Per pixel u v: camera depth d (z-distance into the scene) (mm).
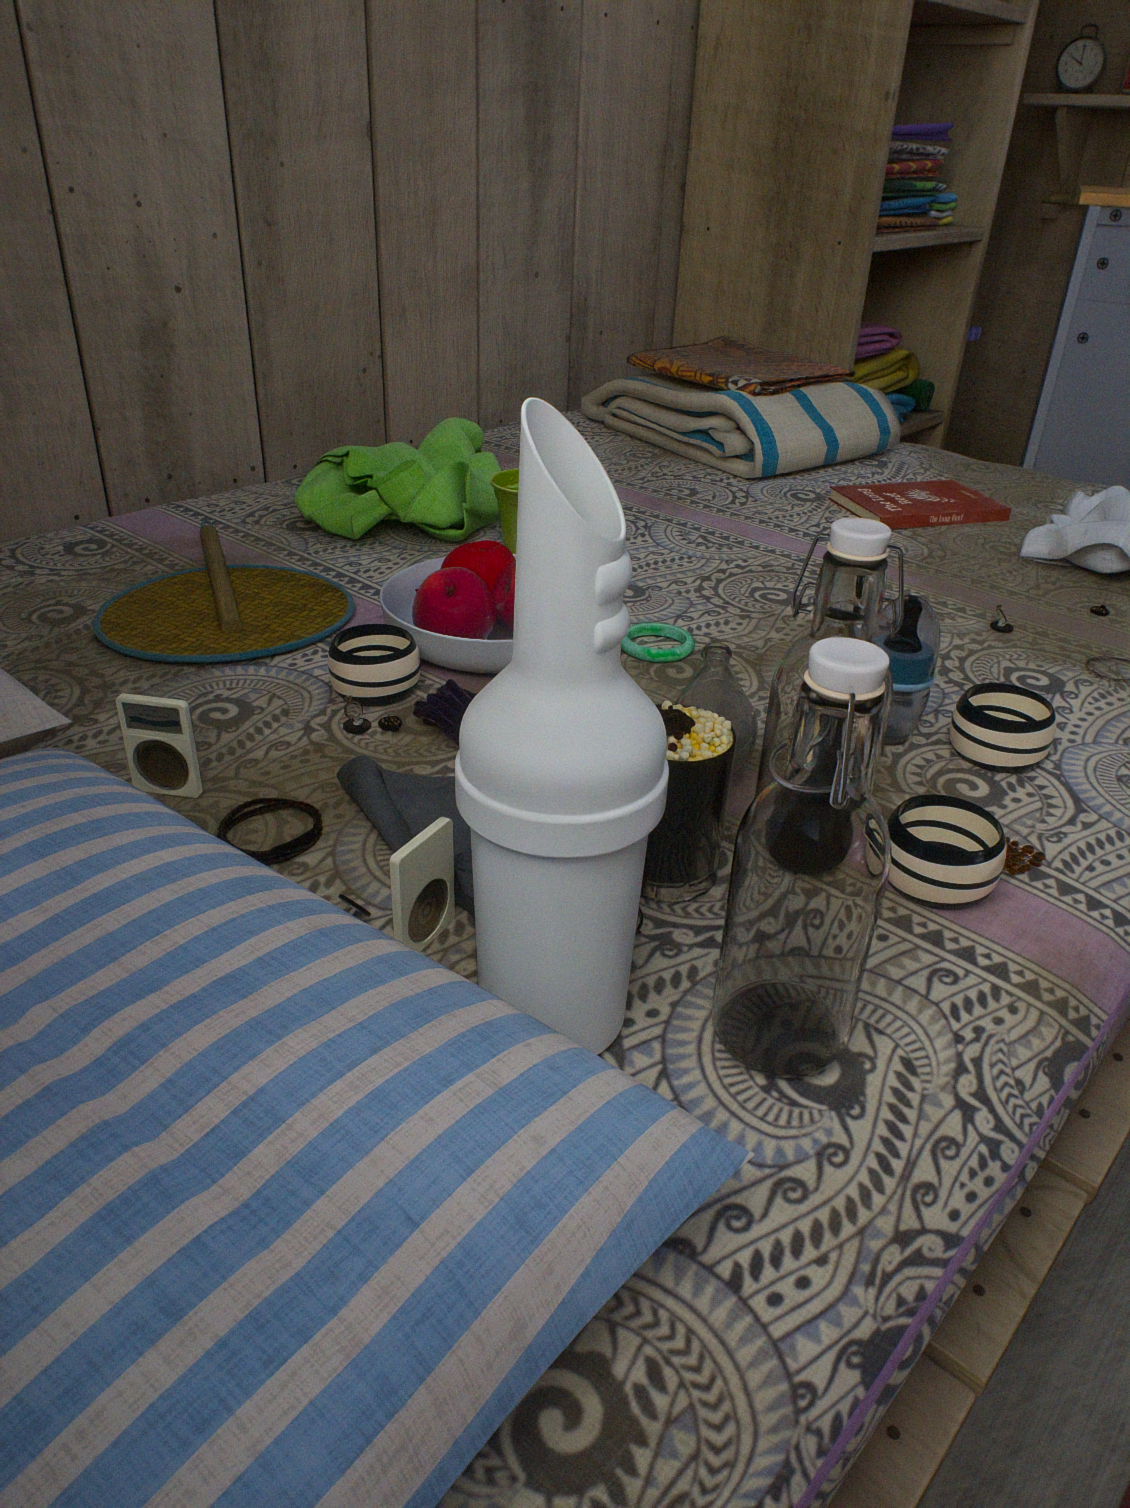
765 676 991
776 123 1813
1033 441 1943
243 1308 344
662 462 1587
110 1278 344
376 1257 367
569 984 531
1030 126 2857
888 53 1656
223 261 1369
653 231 1955
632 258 1939
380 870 711
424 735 869
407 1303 361
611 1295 413
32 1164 377
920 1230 510
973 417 3240
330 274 1494
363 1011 456
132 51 1198
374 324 1579
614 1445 408
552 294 1823
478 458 1316
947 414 2289
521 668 472
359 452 1241
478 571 1016
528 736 465
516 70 1596
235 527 1281
